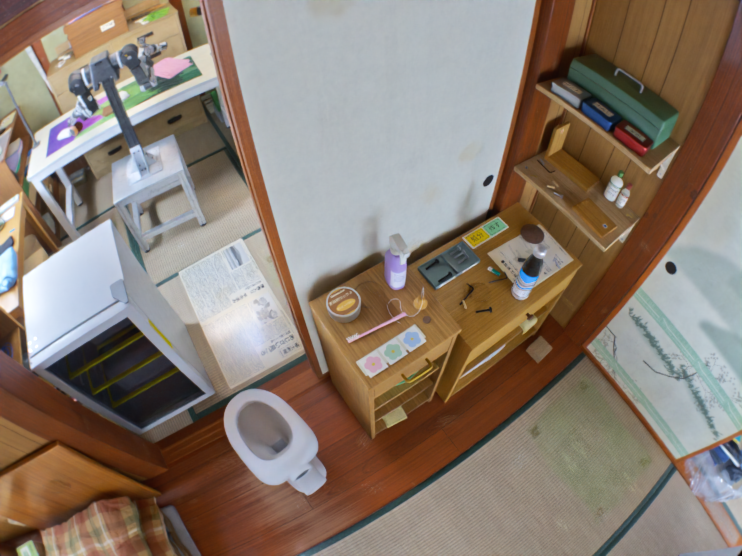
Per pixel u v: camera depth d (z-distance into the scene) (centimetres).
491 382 187.7
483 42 95.4
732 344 106.7
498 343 171.2
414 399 177.8
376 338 121.7
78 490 117.2
